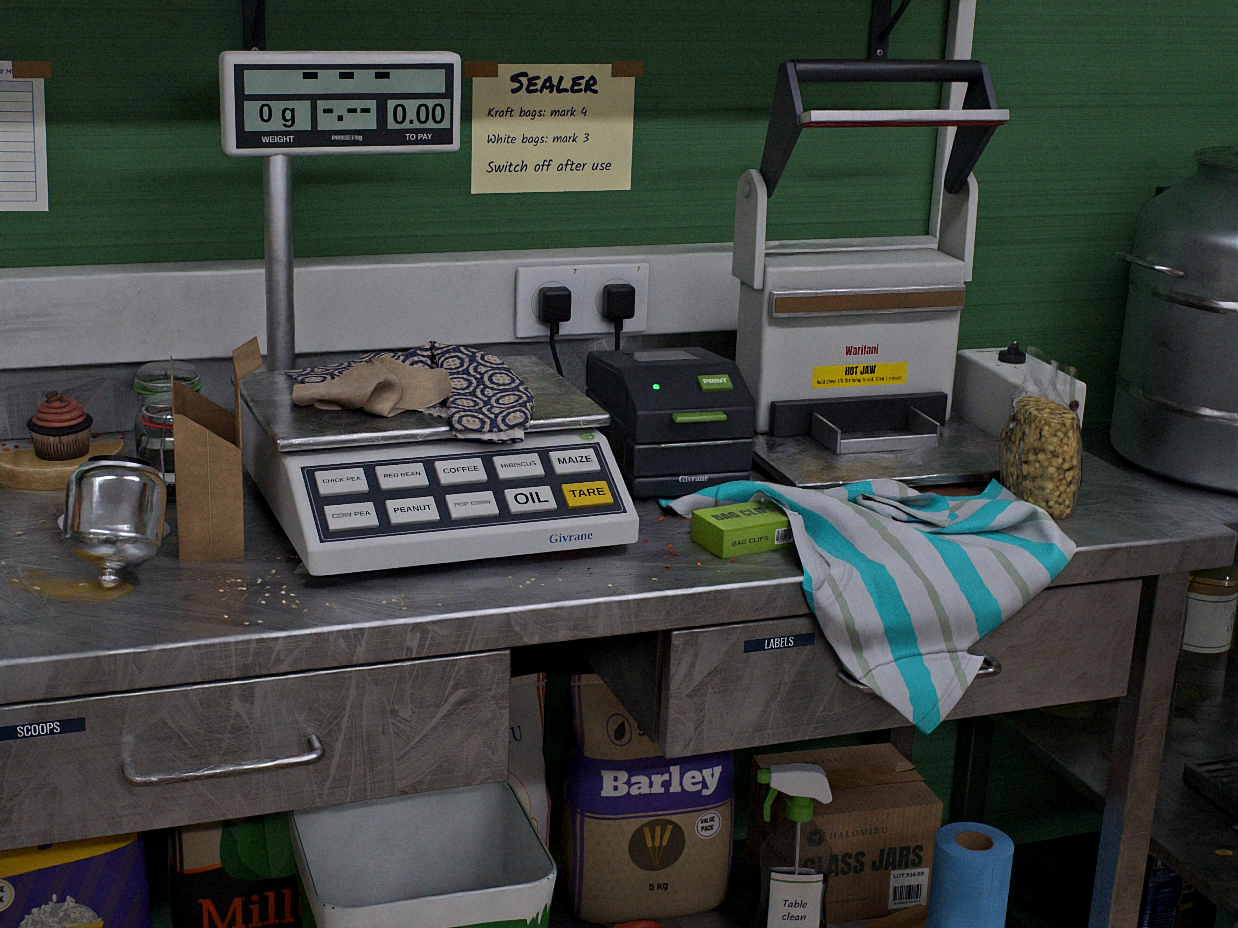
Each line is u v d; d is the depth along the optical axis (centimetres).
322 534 165.1
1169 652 195.0
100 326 197.8
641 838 226.4
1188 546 187.5
